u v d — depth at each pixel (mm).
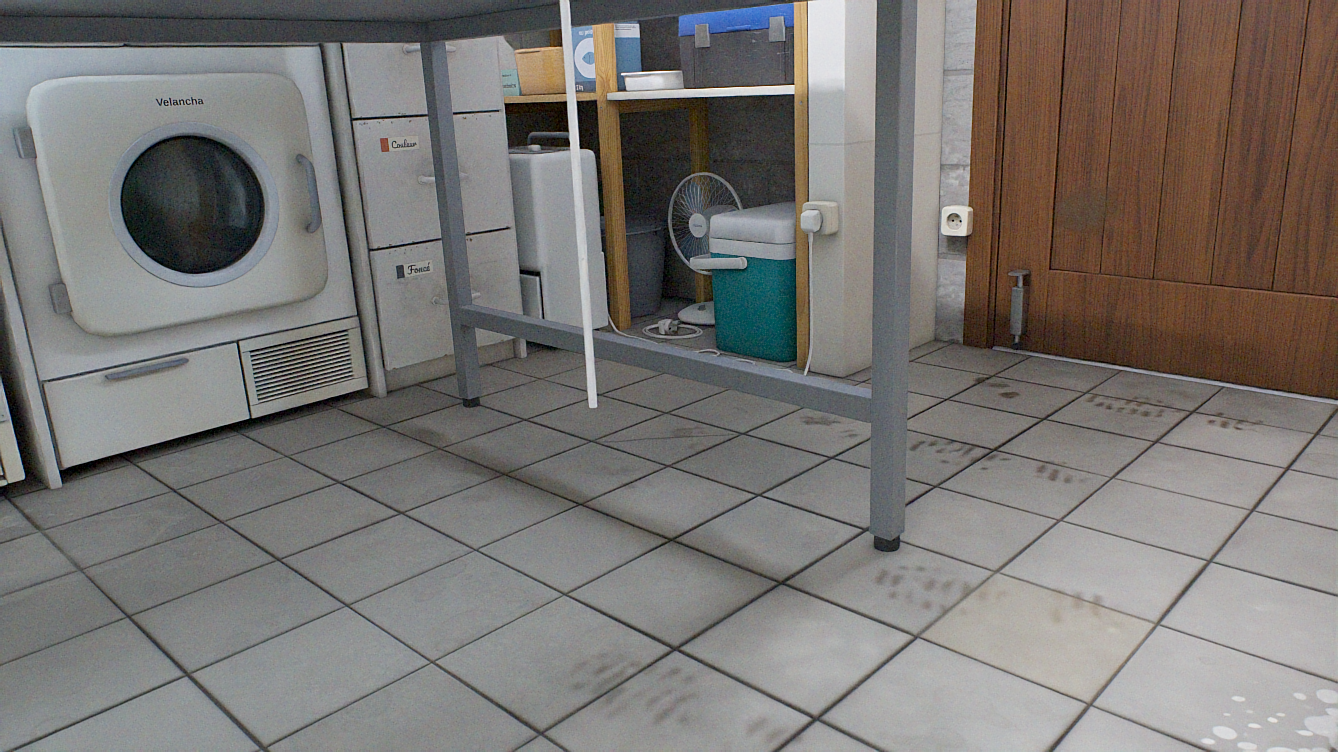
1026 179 2144
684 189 2860
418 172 2080
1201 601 1180
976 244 2248
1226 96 1847
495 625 1195
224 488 1659
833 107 1977
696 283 2846
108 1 1237
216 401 1888
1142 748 930
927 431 1781
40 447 1664
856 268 2088
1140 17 1918
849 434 1783
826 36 1950
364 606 1253
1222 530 1356
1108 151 2019
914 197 2214
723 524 1442
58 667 1146
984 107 2159
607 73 2434
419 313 2138
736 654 1112
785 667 1084
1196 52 1865
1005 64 2115
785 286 2201
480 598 1261
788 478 1597
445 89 1861
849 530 1405
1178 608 1167
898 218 1202
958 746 944
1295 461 1578
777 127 2576
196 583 1333
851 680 1055
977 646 1107
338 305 2047
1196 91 1880
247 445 1863
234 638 1192
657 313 2798
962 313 2329
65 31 1407
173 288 1765
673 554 1356
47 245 1646
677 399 2024
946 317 2361
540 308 2393
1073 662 1070
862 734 968
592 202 2427
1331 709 974
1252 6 1785
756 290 2248
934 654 1096
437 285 2160
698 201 2581
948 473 1590
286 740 997
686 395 2048
